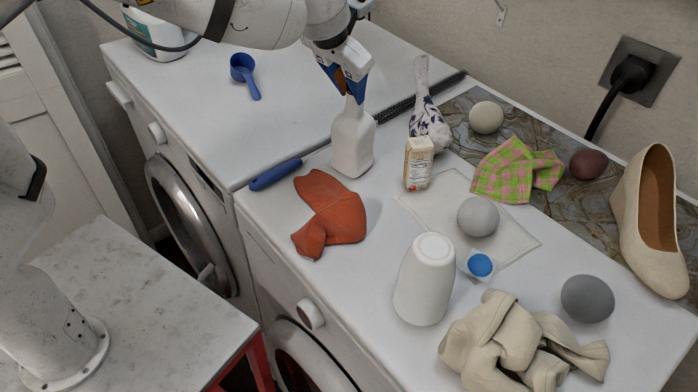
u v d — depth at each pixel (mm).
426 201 834
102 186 1463
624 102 986
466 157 917
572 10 982
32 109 1198
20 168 537
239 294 1307
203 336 738
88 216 1506
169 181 1153
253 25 468
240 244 987
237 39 473
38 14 1169
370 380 696
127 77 1102
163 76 1103
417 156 784
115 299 782
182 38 1143
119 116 1534
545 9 1027
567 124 1115
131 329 744
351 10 650
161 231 1946
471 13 1183
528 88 1153
